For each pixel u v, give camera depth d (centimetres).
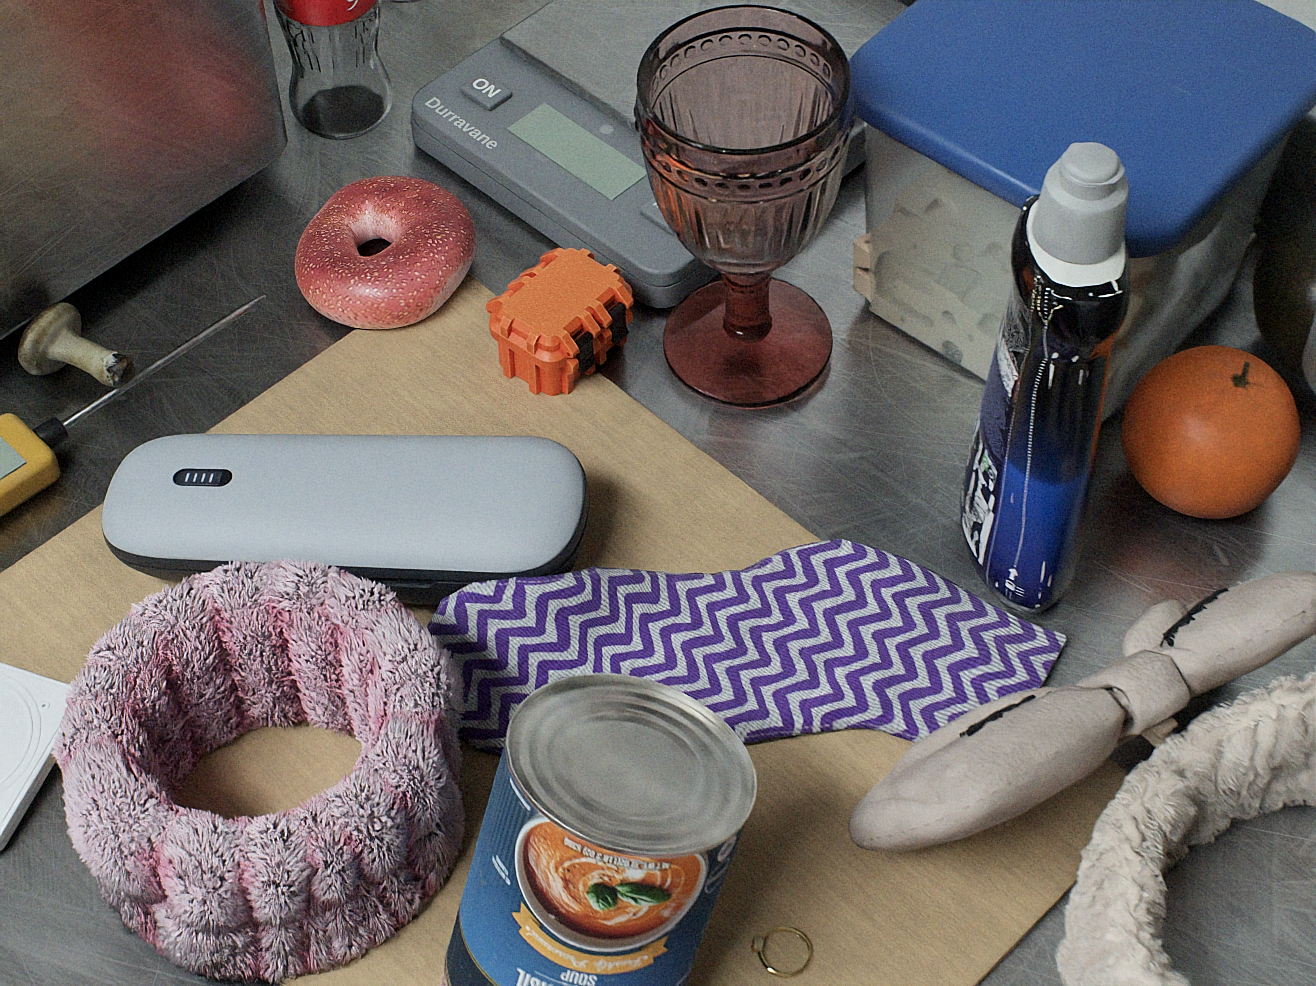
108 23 97.1
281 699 89.9
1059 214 81.3
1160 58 96.1
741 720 90.9
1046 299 82.7
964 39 96.9
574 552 92.2
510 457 93.3
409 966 85.1
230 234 109.8
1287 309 100.2
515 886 75.8
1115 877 79.9
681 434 101.9
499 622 91.4
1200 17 97.8
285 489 93.3
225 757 90.8
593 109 111.3
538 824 74.0
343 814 79.5
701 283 106.9
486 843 77.3
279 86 116.5
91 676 82.6
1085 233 81.4
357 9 107.7
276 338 105.6
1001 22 97.6
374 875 81.9
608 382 103.3
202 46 102.2
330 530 92.1
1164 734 85.8
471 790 89.8
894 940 85.7
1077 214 80.9
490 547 90.9
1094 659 94.3
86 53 97.1
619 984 76.9
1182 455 94.6
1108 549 97.9
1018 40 96.9
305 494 93.0
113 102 100.0
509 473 92.6
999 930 86.0
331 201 108.6
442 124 110.6
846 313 106.6
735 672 92.4
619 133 110.2
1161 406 95.2
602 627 92.5
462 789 89.9
